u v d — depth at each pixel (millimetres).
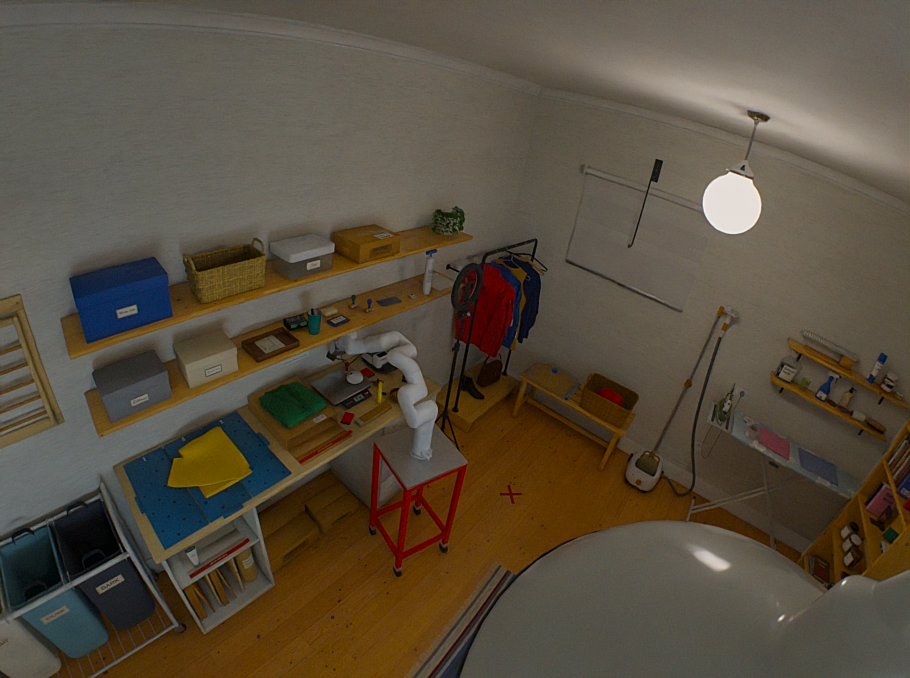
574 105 3072
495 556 2576
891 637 111
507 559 2567
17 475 1224
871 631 118
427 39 1681
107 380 1327
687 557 257
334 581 2247
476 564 2507
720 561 244
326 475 2932
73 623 1238
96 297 1131
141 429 1688
